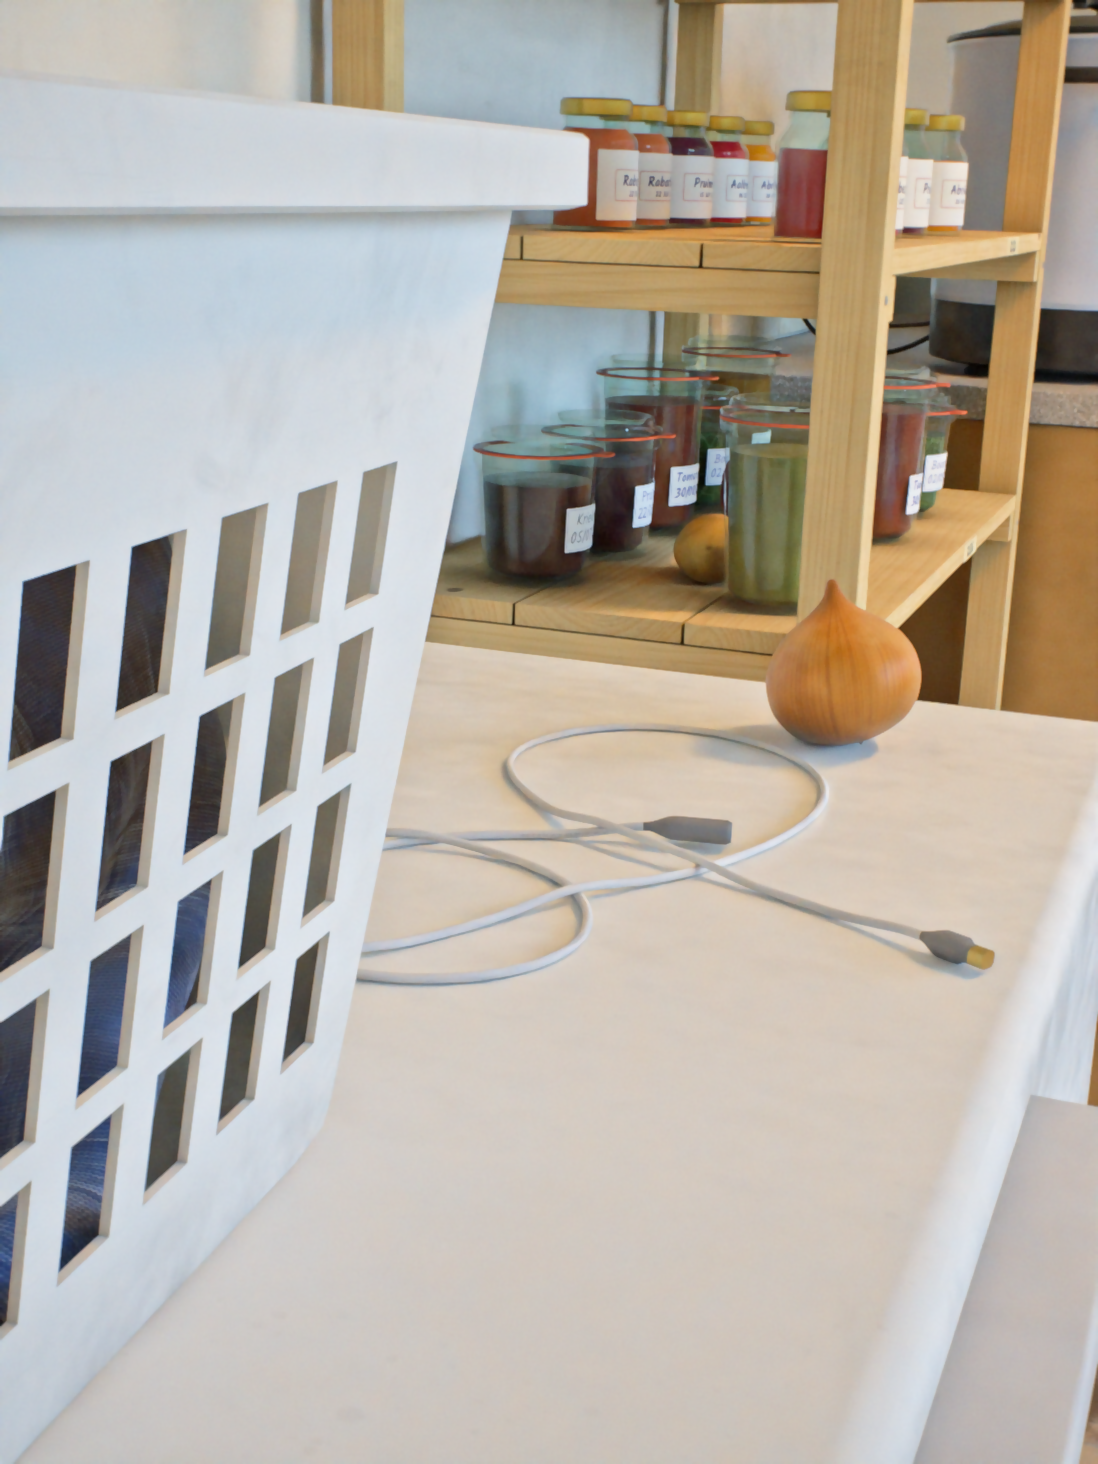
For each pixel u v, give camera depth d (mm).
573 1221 492
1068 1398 463
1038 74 1995
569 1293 460
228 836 412
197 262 335
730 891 726
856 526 1344
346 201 343
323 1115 527
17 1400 384
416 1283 463
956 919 705
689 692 1010
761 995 633
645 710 973
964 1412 456
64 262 295
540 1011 616
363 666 467
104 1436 404
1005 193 2176
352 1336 441
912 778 873
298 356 383
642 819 805
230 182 301
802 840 785
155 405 333
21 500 300
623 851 766
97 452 319
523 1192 505
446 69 1629
